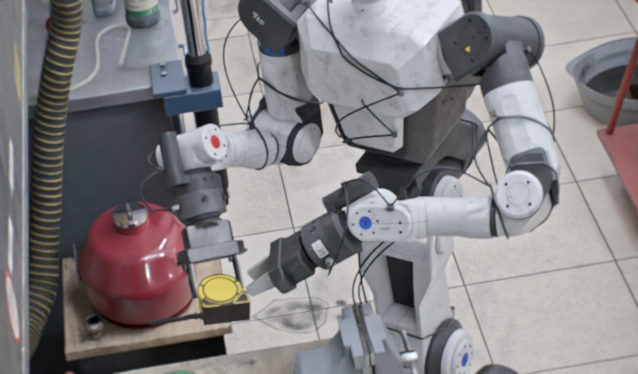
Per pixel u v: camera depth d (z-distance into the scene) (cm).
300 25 324.2
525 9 619.0
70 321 404.3
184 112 409.0
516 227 304.5
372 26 316.4
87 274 398.5
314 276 500.3
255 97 587.7
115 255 394.1
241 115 578.9
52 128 400.8
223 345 401.3
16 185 229.7
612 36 596.6
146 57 423.3
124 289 392.2
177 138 329.5
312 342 328.4
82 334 399.7
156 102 414.8
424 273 345.2
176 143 325.8
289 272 316.1
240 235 521.2
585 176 527.9
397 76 314.6
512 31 310.5
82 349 395.1
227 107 584.2
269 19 330.1
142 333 397.7
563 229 506.5
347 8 322.0
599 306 475.2
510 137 305.8
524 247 501.2
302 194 536.0
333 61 320.6
